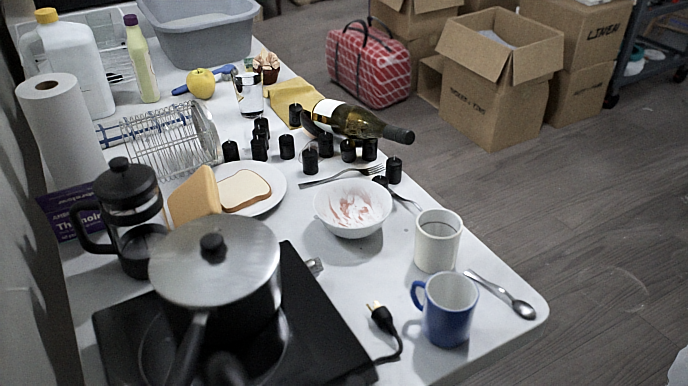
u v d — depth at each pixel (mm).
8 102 1452
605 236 2080
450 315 766
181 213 1011
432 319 792
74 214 876
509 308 880
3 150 1117
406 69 2792
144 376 716
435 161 2492
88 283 935
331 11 4065
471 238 1012
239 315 722
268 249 767
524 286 917
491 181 2366
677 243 2045
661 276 1914
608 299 1834
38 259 1074
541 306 883
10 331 697
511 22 2563
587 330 1734
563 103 2614
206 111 1116
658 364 1632
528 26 2483
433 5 2728
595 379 1595
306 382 706
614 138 2628
